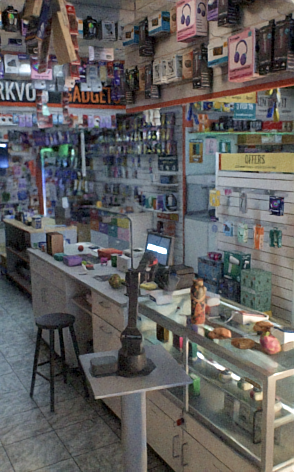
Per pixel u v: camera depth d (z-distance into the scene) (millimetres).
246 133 7289
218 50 2450
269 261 4573
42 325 3415
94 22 3473
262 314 2525
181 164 6837
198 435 2370
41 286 4396
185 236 6974
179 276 3123
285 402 2498
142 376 2127
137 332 2184
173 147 6756
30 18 1658
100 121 7297
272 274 4573
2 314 5539
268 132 7275
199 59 2593
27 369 4112
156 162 7427
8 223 6538
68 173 10324
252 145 7379
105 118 7336
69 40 1712
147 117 5447
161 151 6989
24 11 1664
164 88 3070
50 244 4289
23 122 6738
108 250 4164
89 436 3123
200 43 2703
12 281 6820
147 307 2751
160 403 2679
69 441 3073
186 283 3159
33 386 3635
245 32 2253
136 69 3222
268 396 1899
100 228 8441
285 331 2189
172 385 2051
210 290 5003
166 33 2959
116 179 8701
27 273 6427
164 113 6769
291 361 4167
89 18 3488
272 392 1907
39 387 3791
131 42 3213
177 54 2817
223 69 2557
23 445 3041
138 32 3190
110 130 8306
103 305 3186
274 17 2209
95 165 9447
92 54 3851
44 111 6506
